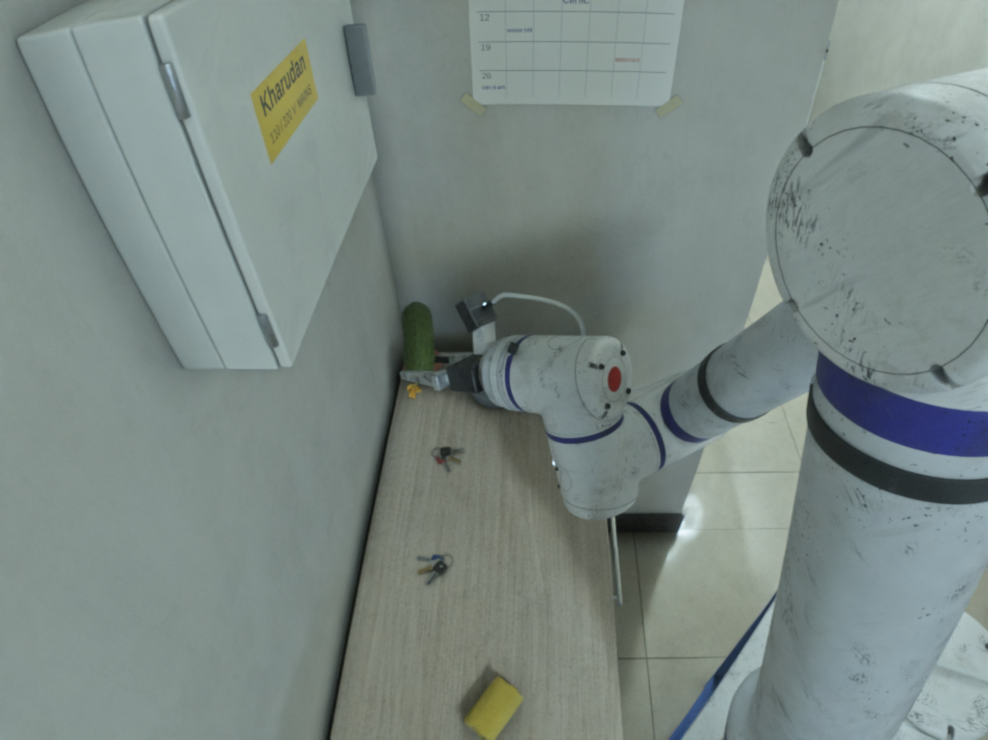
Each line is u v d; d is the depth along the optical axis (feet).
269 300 1.305
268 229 1.292
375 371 3.309
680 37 2.655
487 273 3.703
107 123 0.985
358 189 1.964
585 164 3.153
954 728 1.700
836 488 0.983
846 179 0.705
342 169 1.793
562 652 2.570
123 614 1.190
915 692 1.184
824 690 1.220
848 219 0.724
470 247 3.567
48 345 1.003
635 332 4.014
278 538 2.016
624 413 2.491
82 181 1.070
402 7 2.604
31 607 0.935
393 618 2.701
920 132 0.595
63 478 1.036
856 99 0.664
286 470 2.098
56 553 1.007
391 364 3.679
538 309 3.899
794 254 0.828
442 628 2.663
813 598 1.137
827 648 1.154
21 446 0.936
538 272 3.684
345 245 2.763
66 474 1.045
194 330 1.352
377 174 3.233
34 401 0.968
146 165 1.046
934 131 0.581
